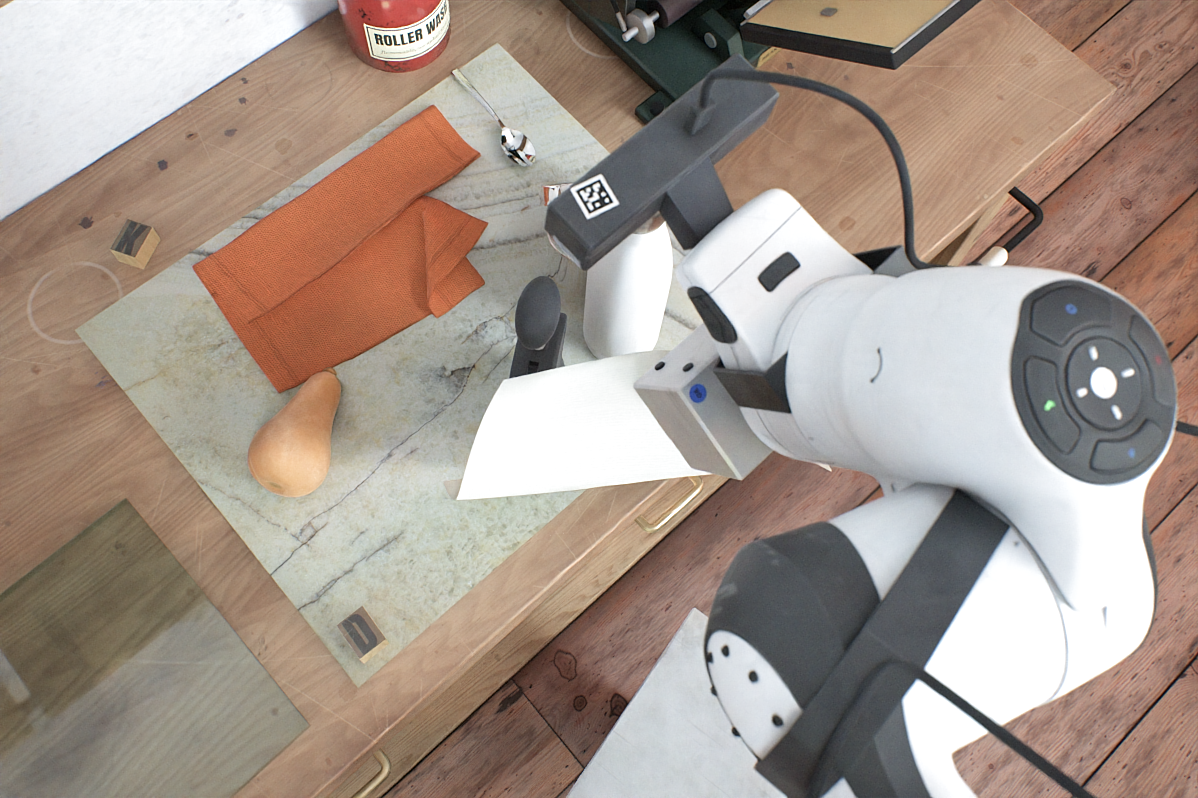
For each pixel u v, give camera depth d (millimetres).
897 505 448
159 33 1043
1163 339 1951
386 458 991
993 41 1189
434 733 1492
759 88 533
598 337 978
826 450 493
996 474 403
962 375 396
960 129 1145
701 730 1003
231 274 1051
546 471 866
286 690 915
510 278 1064
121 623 932
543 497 981
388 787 1469
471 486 861
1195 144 2108
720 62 1143
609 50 1172
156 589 943
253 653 925
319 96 1138
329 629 933
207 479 979
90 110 1053
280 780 889
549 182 1106
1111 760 1681
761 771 433
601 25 1157
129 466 983
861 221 1101
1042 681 426
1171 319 1966
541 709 1682
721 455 564
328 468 955
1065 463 382
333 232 1072
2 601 936
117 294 1047
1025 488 402
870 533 431
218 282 1048
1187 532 1819
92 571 948
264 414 1004
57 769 888
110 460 985
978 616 411
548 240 1009
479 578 952
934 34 890
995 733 370
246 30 1117
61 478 978
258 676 918
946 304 415
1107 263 2006
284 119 1126
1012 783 1664
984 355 390
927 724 396
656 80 1135
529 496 981
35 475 978
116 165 1100
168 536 961
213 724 904
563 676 1702
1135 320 399
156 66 1070
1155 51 2188
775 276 509
